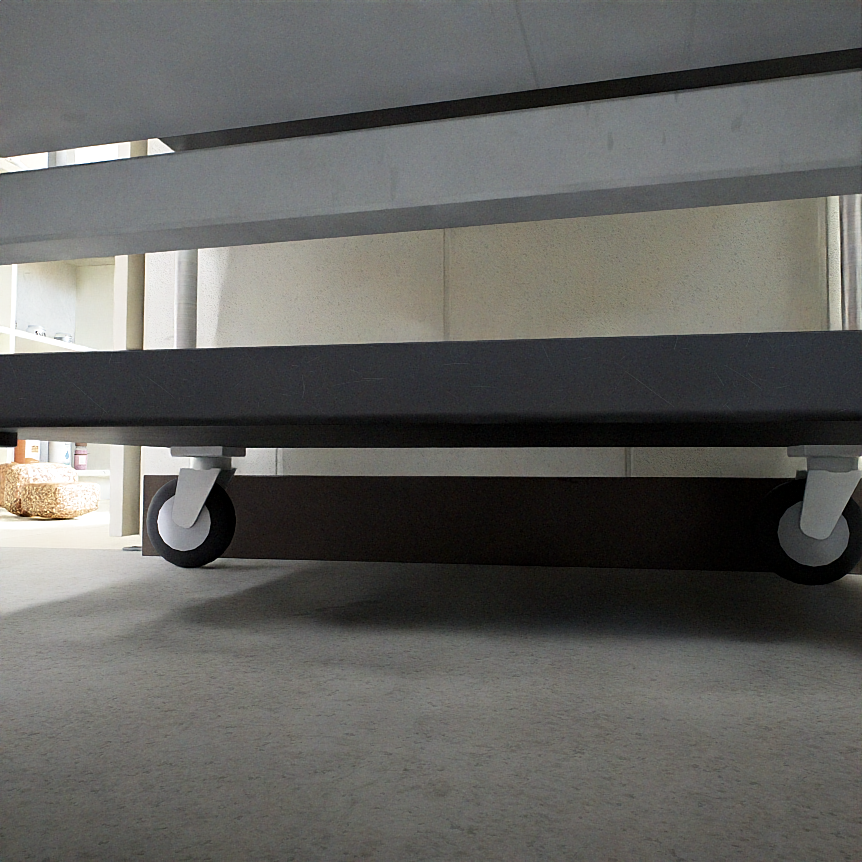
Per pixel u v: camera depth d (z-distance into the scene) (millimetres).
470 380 385
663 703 353
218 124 230
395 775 269
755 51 189
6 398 433
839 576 706
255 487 914
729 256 831
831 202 814
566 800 249
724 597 647
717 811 241
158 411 415
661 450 834
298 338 917
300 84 206
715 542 816
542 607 597
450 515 869
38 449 2664
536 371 379
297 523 902
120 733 311
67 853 214
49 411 427
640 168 190
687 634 501
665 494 828
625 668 415
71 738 305
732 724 324
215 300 939
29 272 2821
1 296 2156
